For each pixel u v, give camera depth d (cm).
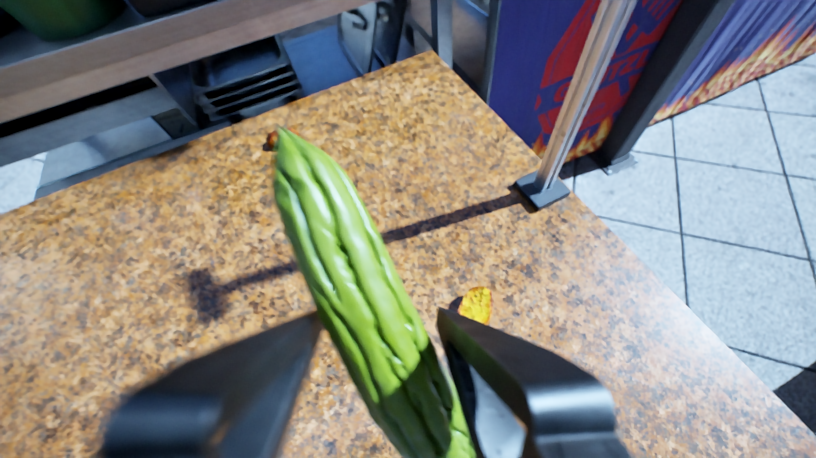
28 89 51.9
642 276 40.1
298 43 112.9
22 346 42.6
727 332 100.4
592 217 45.0
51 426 37.2
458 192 49.3
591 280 40.4
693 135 142.3
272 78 83.0
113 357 40.7
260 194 52.6
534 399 6.7
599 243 42.9
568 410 6.7
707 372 34.2
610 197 129.6
